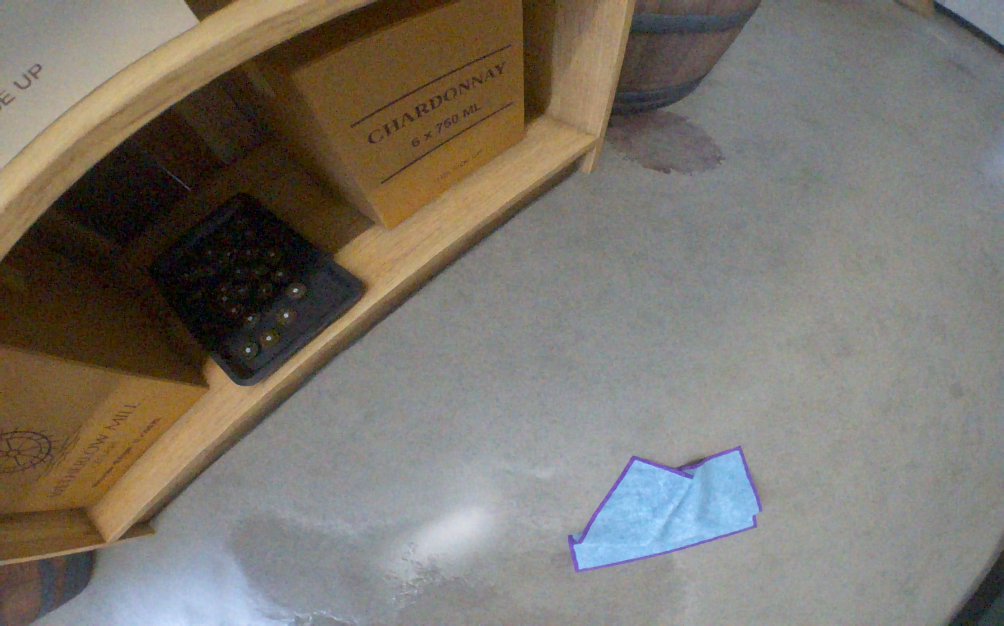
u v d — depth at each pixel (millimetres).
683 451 528
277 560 492
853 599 377
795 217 660
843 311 584
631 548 476
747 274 624
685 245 651
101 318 385
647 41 520
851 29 1013
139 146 485
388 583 476
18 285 271
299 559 493
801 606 393
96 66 140
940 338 542
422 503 525
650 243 656
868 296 590
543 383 582
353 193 492
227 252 550
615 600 445
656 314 609
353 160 398
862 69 877
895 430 493
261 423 581
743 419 536
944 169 700
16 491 269
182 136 533
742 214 668
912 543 399
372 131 382
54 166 131
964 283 577
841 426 511
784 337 578
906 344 548
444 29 321
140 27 140
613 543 473
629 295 624
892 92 830
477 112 472
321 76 284
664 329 599
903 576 372
